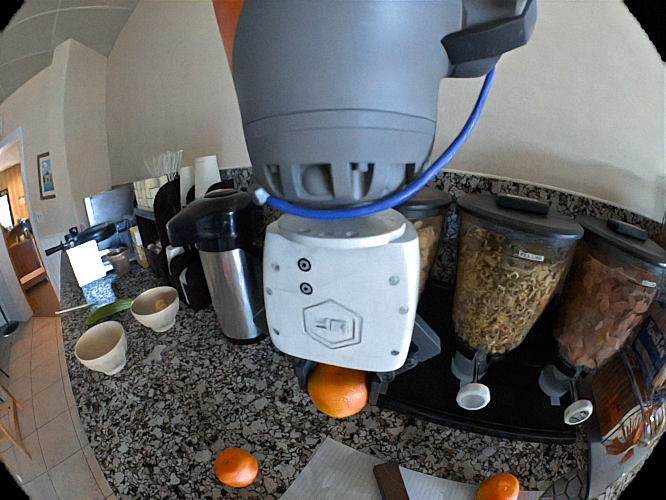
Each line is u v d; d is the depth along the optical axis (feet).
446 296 1.347
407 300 0.404
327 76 0.223
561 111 0.728
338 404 0.567
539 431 0.661
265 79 0.244
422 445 0.856
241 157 2.048
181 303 2.067
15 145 4.993
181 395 1.131
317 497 0.656
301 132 0.262
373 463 0.806
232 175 2.100
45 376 2.886
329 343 0.487
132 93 3.080
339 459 0.841
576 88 0.610
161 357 1.385
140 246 2.672
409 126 0.264
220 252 1.323
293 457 0.853
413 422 0.995
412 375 1.260
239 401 1.155
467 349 0.873
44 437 1.459
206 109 2.094
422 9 0.174
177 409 1.031
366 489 0.682
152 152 3.086
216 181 1.969
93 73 3.434
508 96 0.879
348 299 0.427
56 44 1.770
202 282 1.965
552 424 0.669
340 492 0.677
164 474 0.638
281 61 0.223
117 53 3.250
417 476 0.704
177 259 2.038
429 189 0.997
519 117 0.892
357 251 0.391
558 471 0.421
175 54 2.093
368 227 0.399
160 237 2.160
